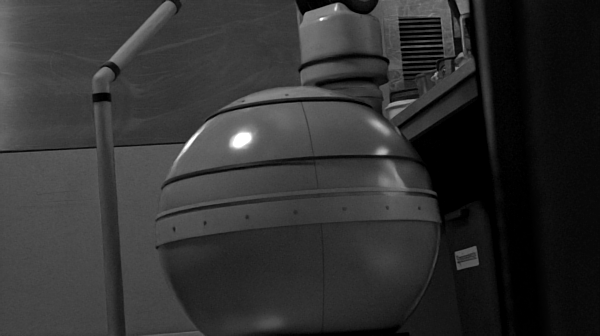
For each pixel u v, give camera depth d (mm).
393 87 3990
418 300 2489
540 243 847
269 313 2344
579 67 248
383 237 2346
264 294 2328
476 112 3365
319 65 2697
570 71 248
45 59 3950
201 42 4039
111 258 2476
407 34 4371
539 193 859
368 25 2722
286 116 2401
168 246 2440
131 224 3798
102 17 3997
